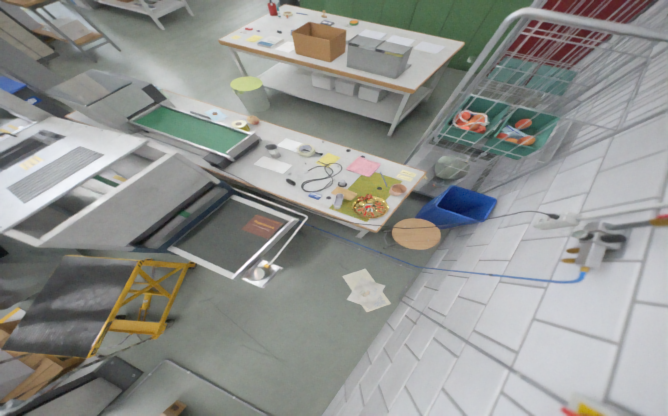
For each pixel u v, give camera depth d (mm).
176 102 1697
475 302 1009
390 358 1269
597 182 910
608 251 662
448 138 1416
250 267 1197
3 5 2871
